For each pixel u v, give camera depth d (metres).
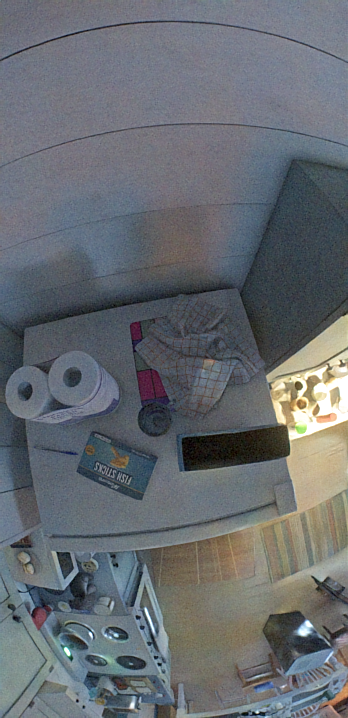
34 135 0.247
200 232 0.575
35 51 0.107
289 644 0.971
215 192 0.461
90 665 0.685
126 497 0.584
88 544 0.532
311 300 0.477
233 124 0.311
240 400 0.680
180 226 0.544
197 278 0.767
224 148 0.357
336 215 0.331
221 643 1.386
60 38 0.102
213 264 0.712
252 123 0.305
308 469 2.107
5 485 0.537
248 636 1.415
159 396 0.678
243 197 0.482
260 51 0.163
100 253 0.570
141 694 0.549
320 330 0.469
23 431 0.728
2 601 0.454
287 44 0.140
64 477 0.593
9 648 0.276
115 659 0.745
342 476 2.068
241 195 0.476
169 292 0.812
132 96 0.235
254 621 1.504
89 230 0.491
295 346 0.586
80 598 0.831
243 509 0.580
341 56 0.131
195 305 0.764
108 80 0.198
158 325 0.725
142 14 0.094
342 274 0.363
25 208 0.378
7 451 0.603
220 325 0.742
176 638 1.423
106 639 0.832
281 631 1.196
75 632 0.765
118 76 0.196
